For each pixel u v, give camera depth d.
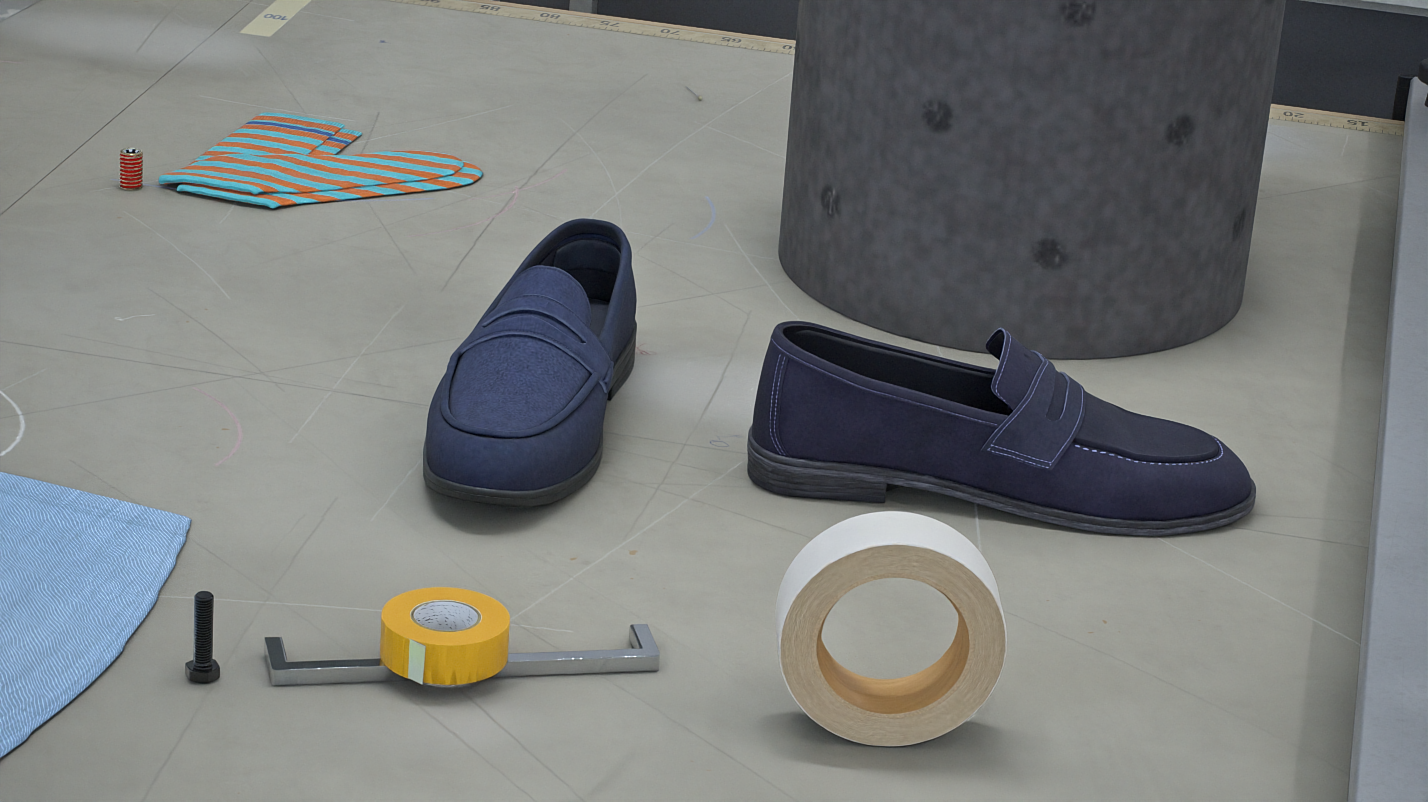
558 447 2.012
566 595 1.926
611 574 1.954
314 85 2.680
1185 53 2.227
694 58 2.810
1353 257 2.505
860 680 1.809
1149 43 2.212
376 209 2.447
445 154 2.547
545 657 1.838
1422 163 2.599
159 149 2.525
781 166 2.591
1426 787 1.729
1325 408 2.247
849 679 1.806
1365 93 4.357
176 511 1.986
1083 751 1.808
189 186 2.444
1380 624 1.890
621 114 2.671
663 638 1.888
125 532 1.949
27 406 2.101
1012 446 2.038
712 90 2.740
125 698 1.784
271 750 1.746
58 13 2.794
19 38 2.730
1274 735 1.839
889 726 1.790
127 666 1.815
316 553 1.950
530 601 1.916
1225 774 1.797
